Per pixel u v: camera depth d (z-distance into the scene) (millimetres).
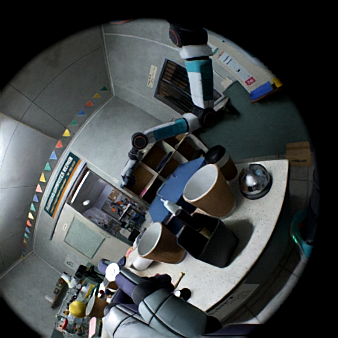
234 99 541
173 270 235
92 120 1628
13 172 711
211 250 120
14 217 946
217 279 124
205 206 186
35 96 419
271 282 200
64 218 1756
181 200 313
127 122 1717
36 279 1165
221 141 1240
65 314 870
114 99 1607
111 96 1571
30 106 456
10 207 814
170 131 368
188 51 99
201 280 150
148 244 289
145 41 316
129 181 527
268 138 548
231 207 180
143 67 721
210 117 304
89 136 1671
